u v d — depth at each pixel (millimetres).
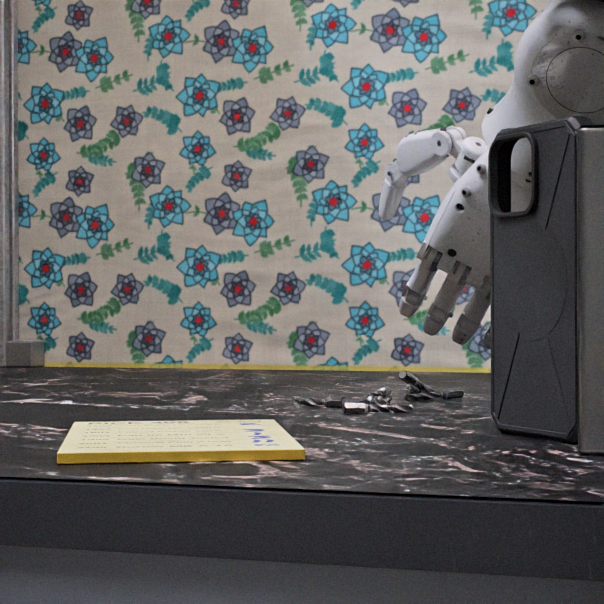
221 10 1393
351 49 1350
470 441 691
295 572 534
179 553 539
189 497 537
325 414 852
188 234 1405
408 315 960
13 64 1457
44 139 1457
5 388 1107
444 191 1322
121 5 1428
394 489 521
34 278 1461
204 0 1399
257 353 1382
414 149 882
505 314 722
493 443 681
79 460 602
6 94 1443
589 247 626
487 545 500
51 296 1455
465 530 503
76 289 1446
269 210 1378
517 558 497
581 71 738
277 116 1375
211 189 1397
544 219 689
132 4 1424
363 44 1346
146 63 1419
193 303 1404
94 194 1439
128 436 670
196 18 1402
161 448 616
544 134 690
